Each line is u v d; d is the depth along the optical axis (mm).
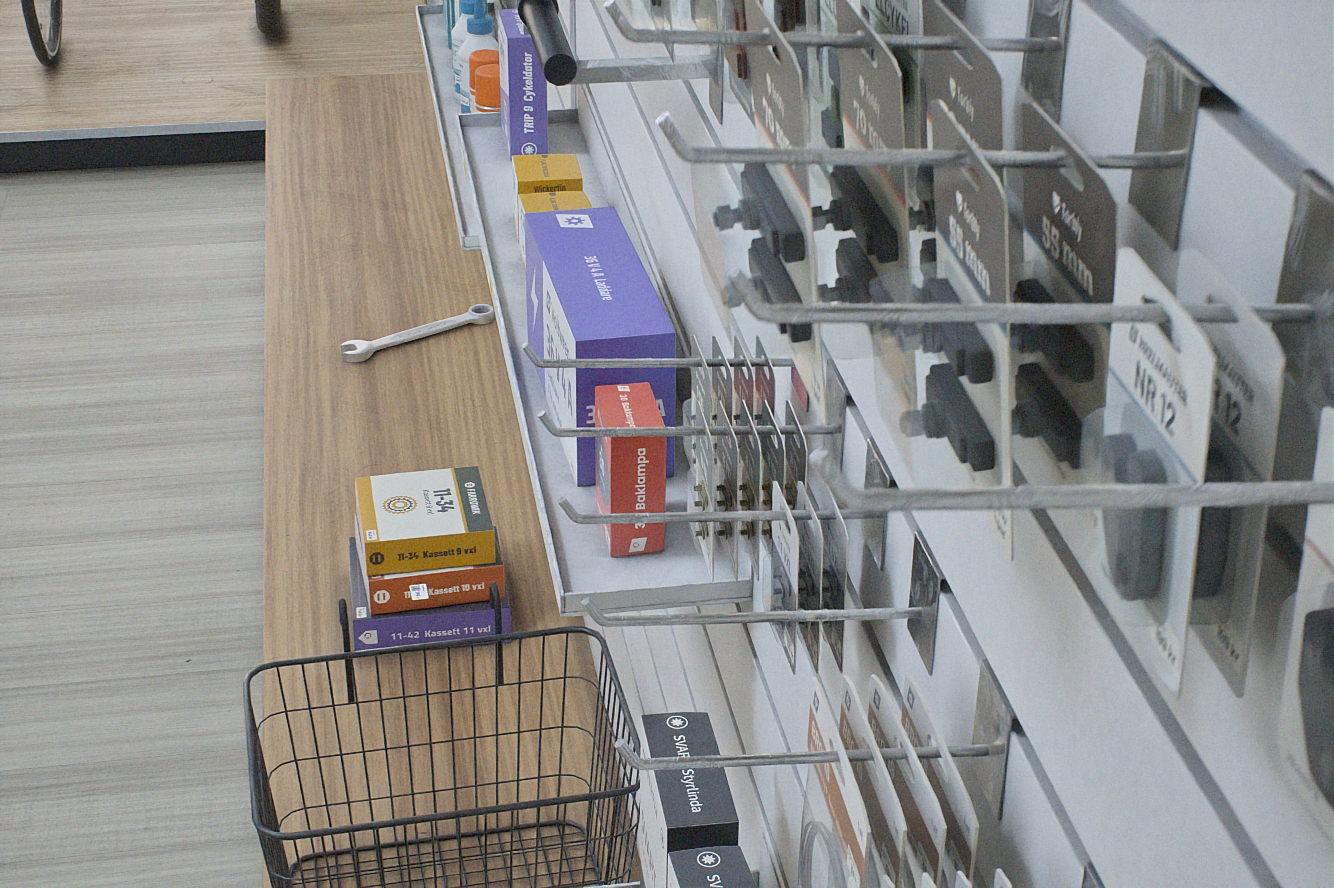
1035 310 529
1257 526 538
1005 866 855
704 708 1610
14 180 4409
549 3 1386
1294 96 548
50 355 3702
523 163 1871
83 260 4058
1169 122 627
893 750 854
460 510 2398
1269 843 598
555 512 1463
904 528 975
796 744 1265
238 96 4587
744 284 510
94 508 3248
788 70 692
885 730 883
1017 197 805
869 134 743
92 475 3336
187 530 3194
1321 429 492
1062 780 775
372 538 2344
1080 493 446
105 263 4047
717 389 1183
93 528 3196
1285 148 577
